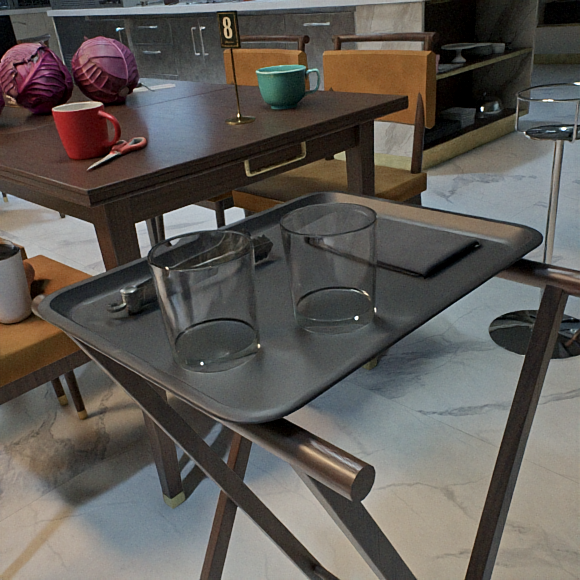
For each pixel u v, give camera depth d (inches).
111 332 23.16
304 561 42.34
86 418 69.52
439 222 29.83
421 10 126.24
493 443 60.58
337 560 49.99
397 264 25.74
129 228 45.64
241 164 52.33
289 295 24.70
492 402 66.19
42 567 52.05
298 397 17.53
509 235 27.60
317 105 60.23
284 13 151.22
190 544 52.64
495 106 162.61
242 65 93.11
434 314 21.20
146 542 53.26
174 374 20.27
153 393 29.73
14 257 47.19
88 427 68.04
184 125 56.58
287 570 49.55
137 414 69.35
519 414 26.05
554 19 256.78
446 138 147.09
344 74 80.80
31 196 52.97
